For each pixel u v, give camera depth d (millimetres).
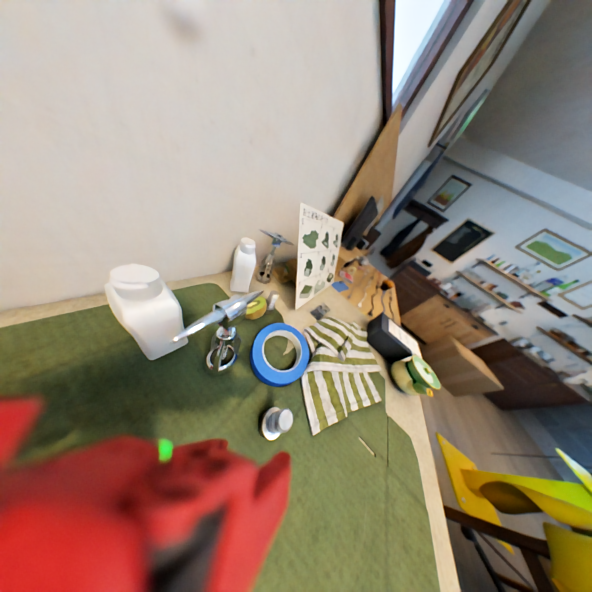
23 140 102
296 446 176
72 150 117
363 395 267
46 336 142
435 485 227
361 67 247
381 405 282
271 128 210
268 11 140
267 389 204
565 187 1448
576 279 1651
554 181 1469
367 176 476
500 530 611
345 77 238
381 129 418
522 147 1405
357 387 274
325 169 358
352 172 464
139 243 189
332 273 516
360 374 297
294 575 118
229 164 202
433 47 406
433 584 151
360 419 240
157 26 108
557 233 1618
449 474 1003
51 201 125
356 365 298
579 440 1758
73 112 107
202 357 193
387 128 367
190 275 280
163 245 211
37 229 129
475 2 373
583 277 1622
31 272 142
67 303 168
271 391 205
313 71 200
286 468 65
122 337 168
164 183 168
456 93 644
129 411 135
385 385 330
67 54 94
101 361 148
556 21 786
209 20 121
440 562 167
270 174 258
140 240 187
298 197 355
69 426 116
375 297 820
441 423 1332
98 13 93
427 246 2281
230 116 170
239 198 247
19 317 144
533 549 542
